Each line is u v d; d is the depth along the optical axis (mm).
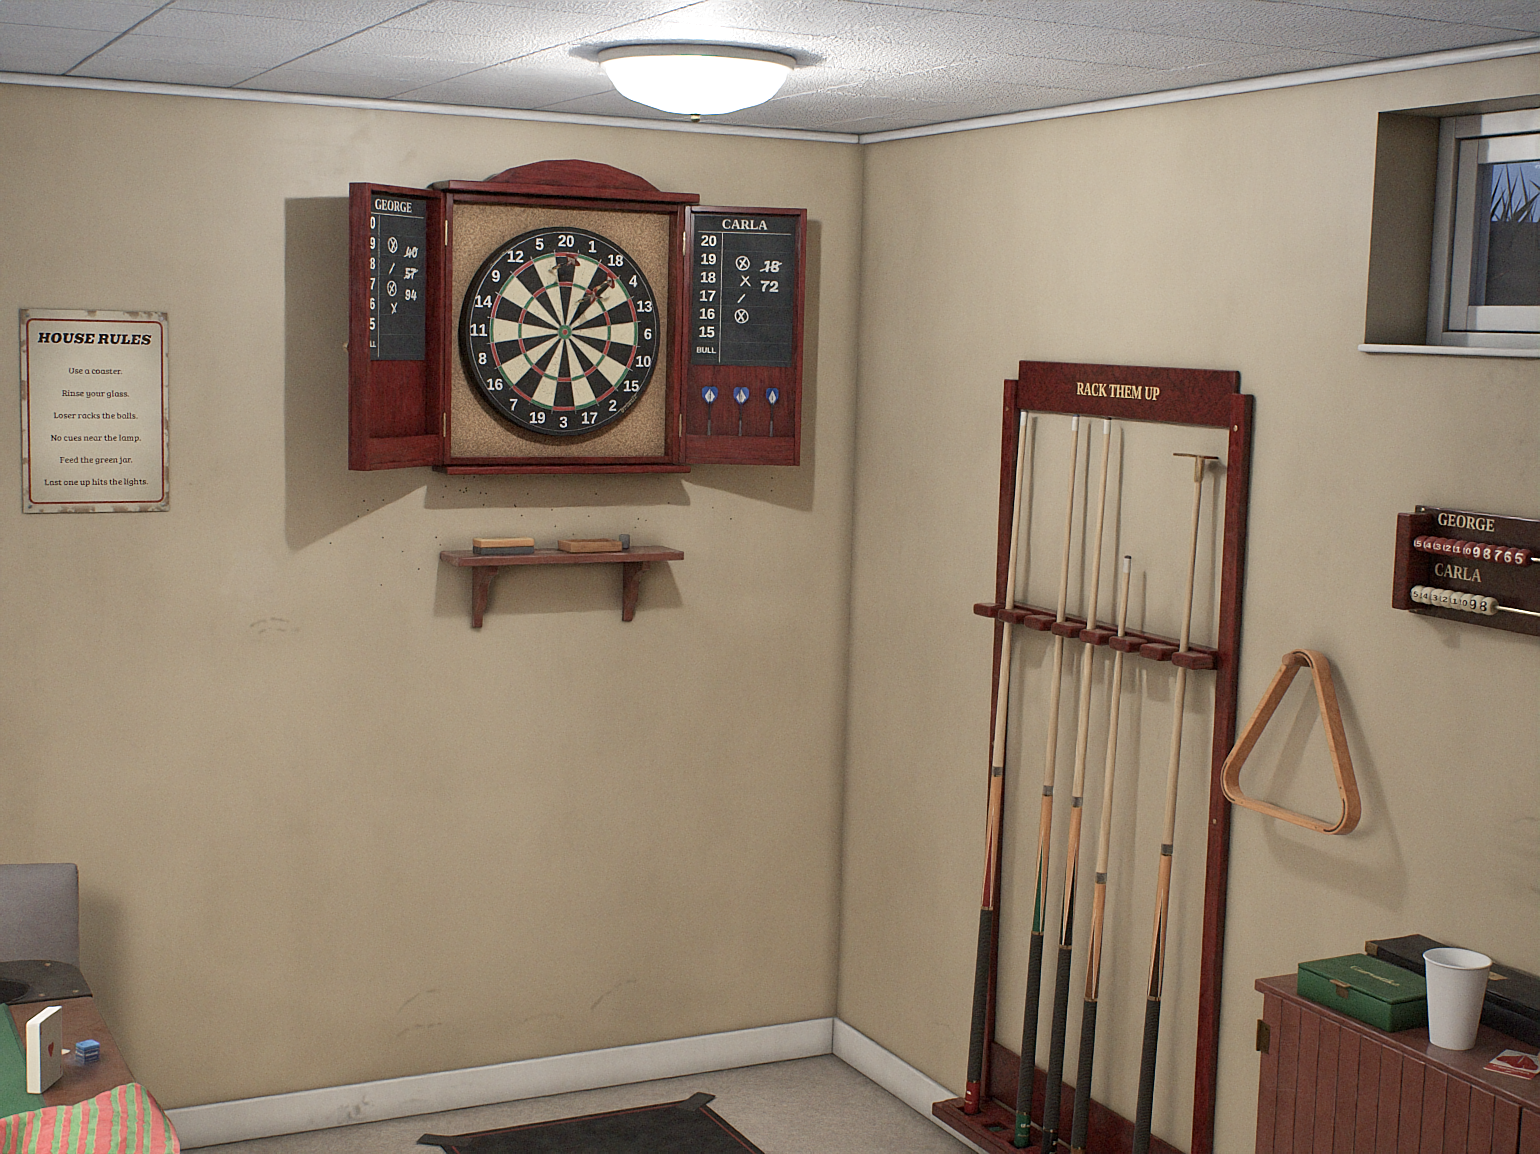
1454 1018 2828
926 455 4607
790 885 4967
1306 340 3483
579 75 3796
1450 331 3392
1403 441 3287
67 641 4161
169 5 3063
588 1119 4592
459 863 4587
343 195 4301
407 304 4297
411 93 4180
